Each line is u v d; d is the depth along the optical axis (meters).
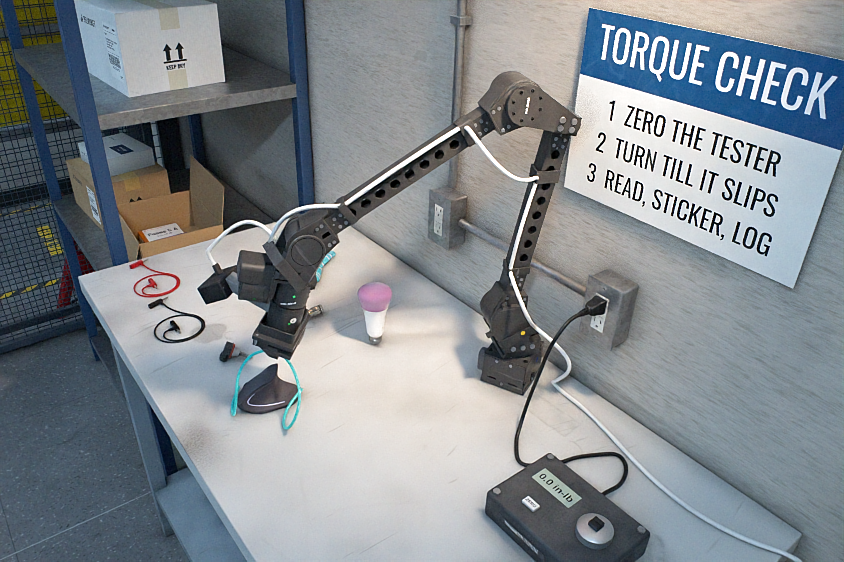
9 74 2.300
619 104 1.029
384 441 1.137
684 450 1.140
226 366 1.295
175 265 1.622
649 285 1.097
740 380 1.011
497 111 0.986
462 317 1.471
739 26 0.853
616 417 1.207
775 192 0.875
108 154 2.142
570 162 1.144
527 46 1.151
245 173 2.356
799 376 0.931
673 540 0.978
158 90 1.671
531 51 1.147
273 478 1.057
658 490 1.061
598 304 1.106
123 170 2.159
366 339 1.388
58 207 2.295
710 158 0.935
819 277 0.868
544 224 1.249
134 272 1.587
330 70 1.693
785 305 0.918
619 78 1.015
